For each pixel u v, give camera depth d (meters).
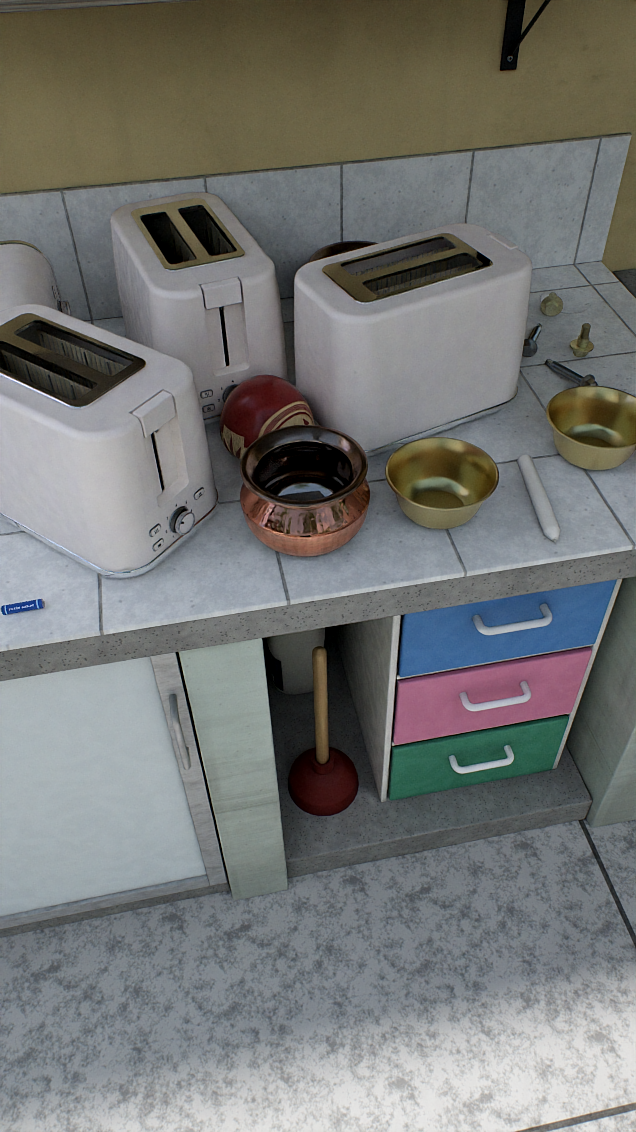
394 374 1.003
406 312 0.961
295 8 1.099
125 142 1.170
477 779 1.542
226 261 1.039
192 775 1.187
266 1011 1.375
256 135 1.197
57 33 1.068
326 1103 1.286
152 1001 1.389
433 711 1.352
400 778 1.484
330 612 0.947
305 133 1.208
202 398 1.093
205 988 1.401
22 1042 1.351
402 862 1.543
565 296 1.358
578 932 1.453
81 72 1.102
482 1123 1.265
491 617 1.206
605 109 1.270
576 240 1.400
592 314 1.318
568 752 1.616
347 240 1.321
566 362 1.227
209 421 1.119
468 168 1.279
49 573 0.951
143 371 0.876
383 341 0.968
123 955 1.440
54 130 1.143
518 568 0.958
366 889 1.510
